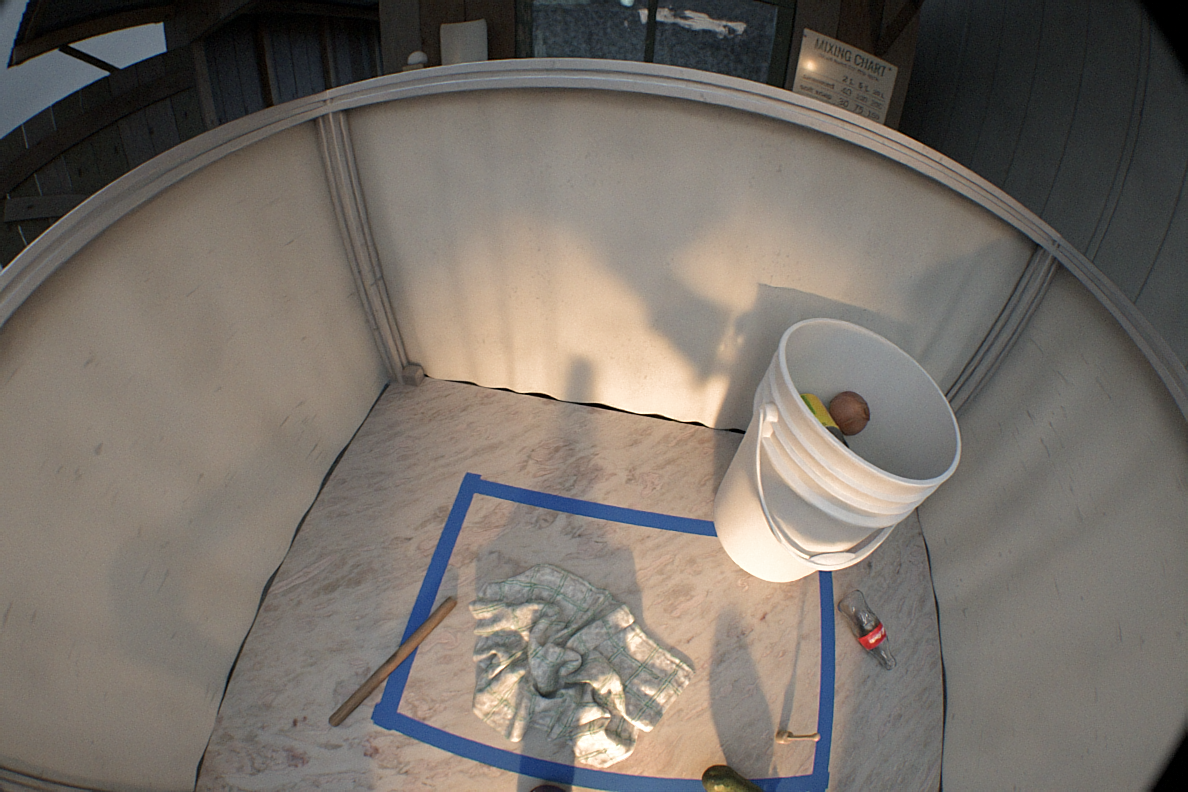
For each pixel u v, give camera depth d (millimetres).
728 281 597
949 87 636
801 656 505
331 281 647
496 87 410
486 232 632
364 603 559
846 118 332
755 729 431
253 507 520
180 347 352
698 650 530
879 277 509
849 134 345
